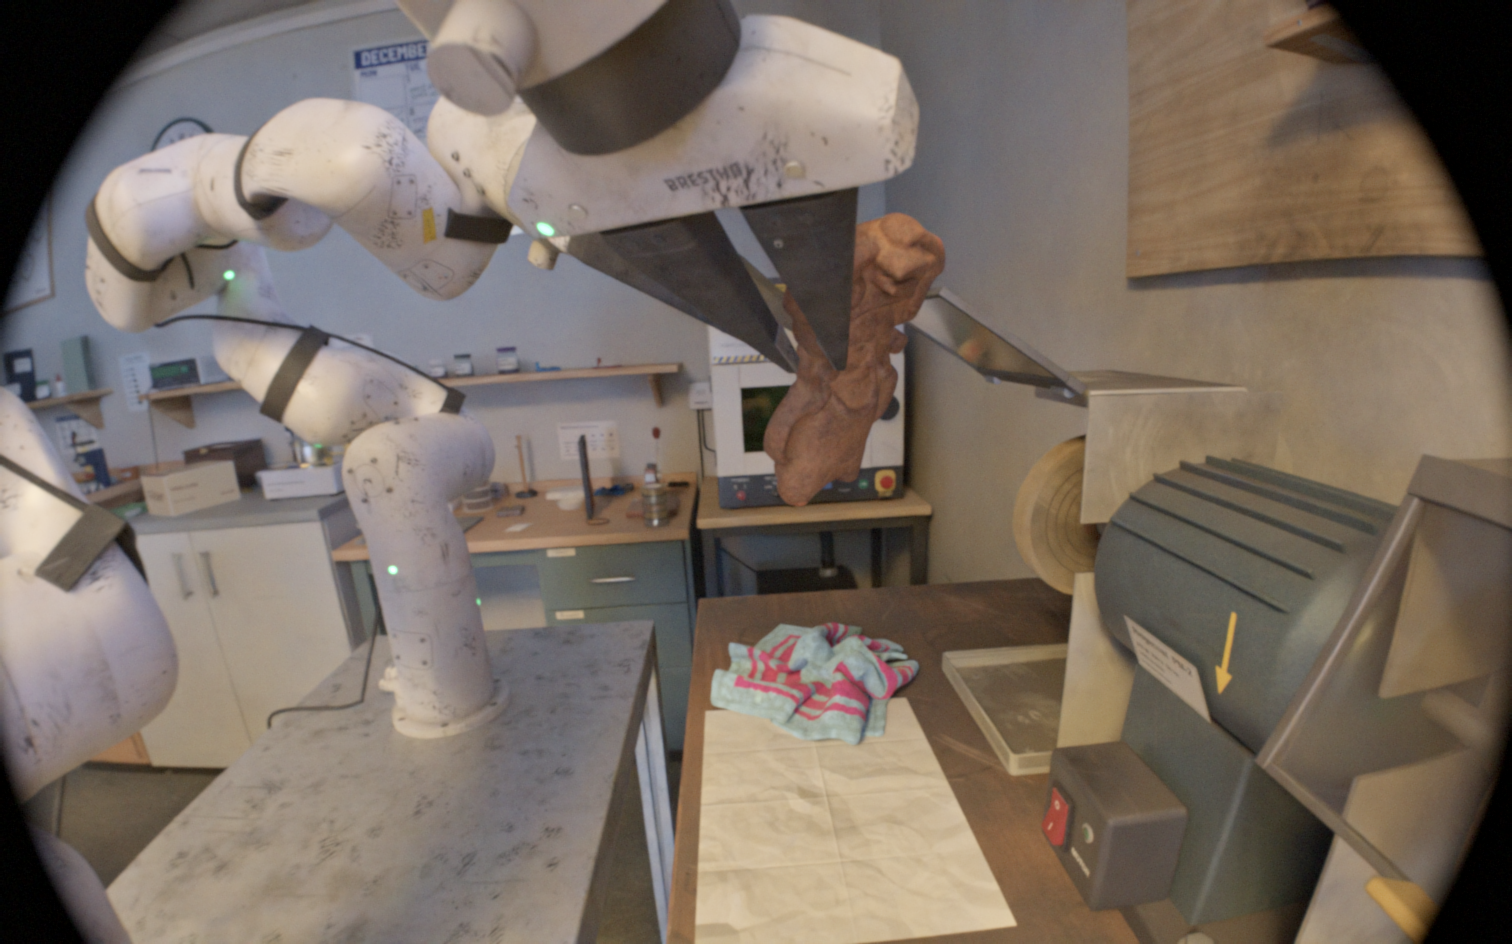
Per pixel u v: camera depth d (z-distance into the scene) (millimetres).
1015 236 1237
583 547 1838
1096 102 907
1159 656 393
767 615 932
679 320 2273
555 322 2259
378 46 1965
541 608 2545
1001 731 630
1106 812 381
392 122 376
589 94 152
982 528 1526
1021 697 685
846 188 199
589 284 2229
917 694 711
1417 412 477
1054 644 755
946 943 412
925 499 1970
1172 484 419
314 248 2149
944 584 1009
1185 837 390
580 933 440
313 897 460
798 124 167
